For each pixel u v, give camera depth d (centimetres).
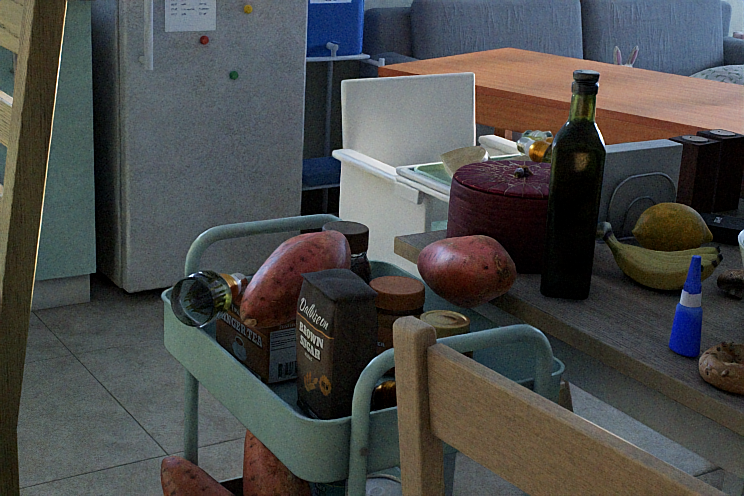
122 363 301.5
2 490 171.5
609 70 318.1
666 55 468.3
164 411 277.1
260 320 130.6
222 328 145.1
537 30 433.2
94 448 258.4
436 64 313.2
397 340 102.9
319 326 124.1
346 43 388.1
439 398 102.0
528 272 153.1
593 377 140.8
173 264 341.8
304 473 117.3
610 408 290.6
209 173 339.7
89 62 315.8
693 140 178.8
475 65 314.8
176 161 333.1
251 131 343.1
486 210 152.4
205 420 273.8
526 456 94.2
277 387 138.0
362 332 123.3
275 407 120.3
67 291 336.2
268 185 351.2
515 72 307.4
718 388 121.9
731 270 147.8
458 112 233.7
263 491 153.9
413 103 227.8
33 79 155.7
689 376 124.5
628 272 151.1
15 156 158.1
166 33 320.9
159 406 279.4
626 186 167.4
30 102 156.4
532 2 432.5
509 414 94.5
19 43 157.2
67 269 329.1
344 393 124.4
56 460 252.6
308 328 126.2
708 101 281.9
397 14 412.4
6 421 168.7
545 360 124.8
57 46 156.0
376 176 207.2
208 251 346.7
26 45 154.8
